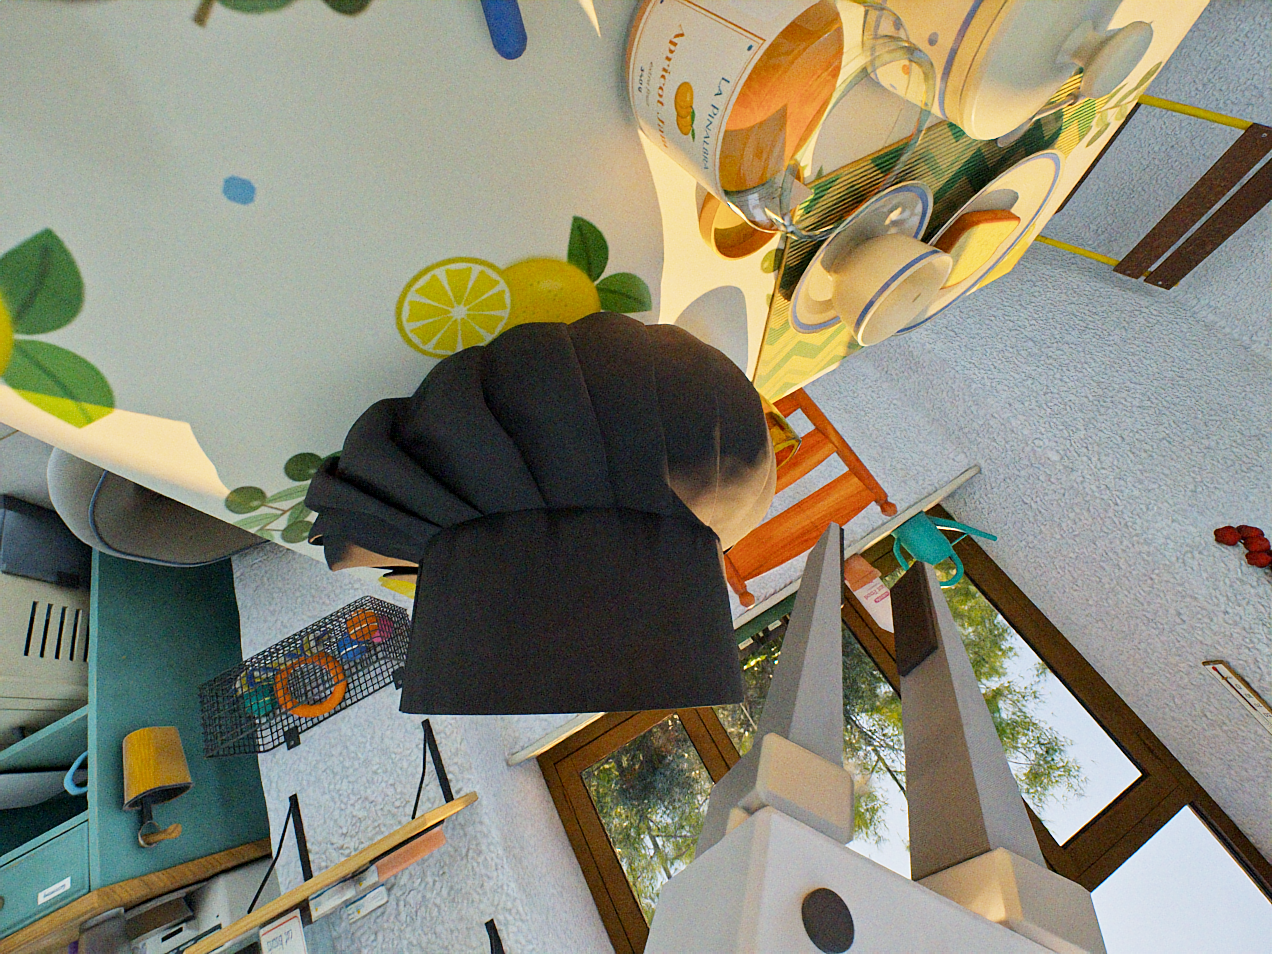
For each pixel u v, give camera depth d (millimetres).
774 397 547
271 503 290
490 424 201
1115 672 1250
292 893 700
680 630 215
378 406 221
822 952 52
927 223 376
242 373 217
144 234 159
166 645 1068
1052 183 430
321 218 185
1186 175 1181
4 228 138
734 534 291
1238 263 1169
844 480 946
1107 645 1236
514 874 885
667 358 226
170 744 899
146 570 1116
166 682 1021
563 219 240
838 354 543
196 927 882
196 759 995
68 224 146
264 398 233
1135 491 1077
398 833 727
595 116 207
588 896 1178
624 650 200
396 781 964
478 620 209
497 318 268
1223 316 1246
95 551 1020
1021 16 179
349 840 921
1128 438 1139
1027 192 434
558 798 1308
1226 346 1230
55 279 155
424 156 186
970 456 1375
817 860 59
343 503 231
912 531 1343
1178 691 1105
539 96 190
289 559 1230
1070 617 1308
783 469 966
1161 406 1169
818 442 972
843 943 51
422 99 171
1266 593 942
